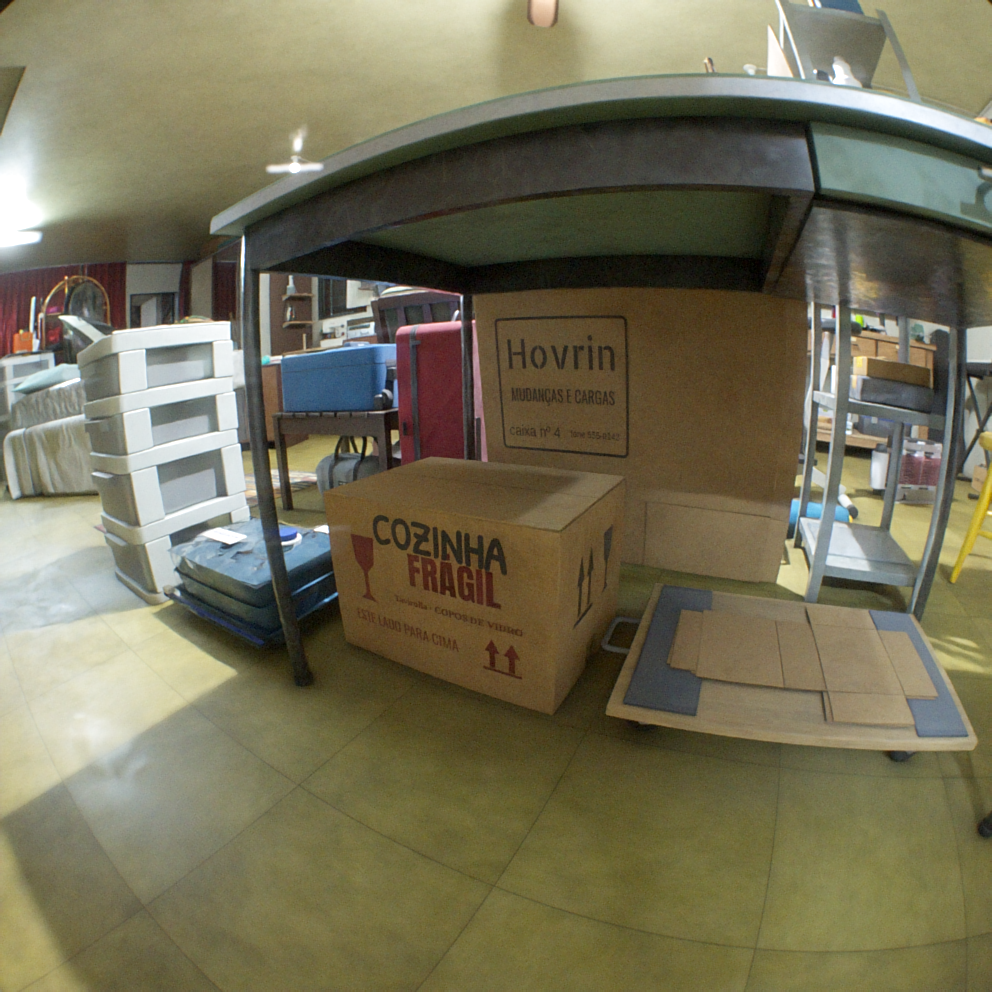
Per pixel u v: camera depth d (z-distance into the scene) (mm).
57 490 2142
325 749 625
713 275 826
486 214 638
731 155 288
